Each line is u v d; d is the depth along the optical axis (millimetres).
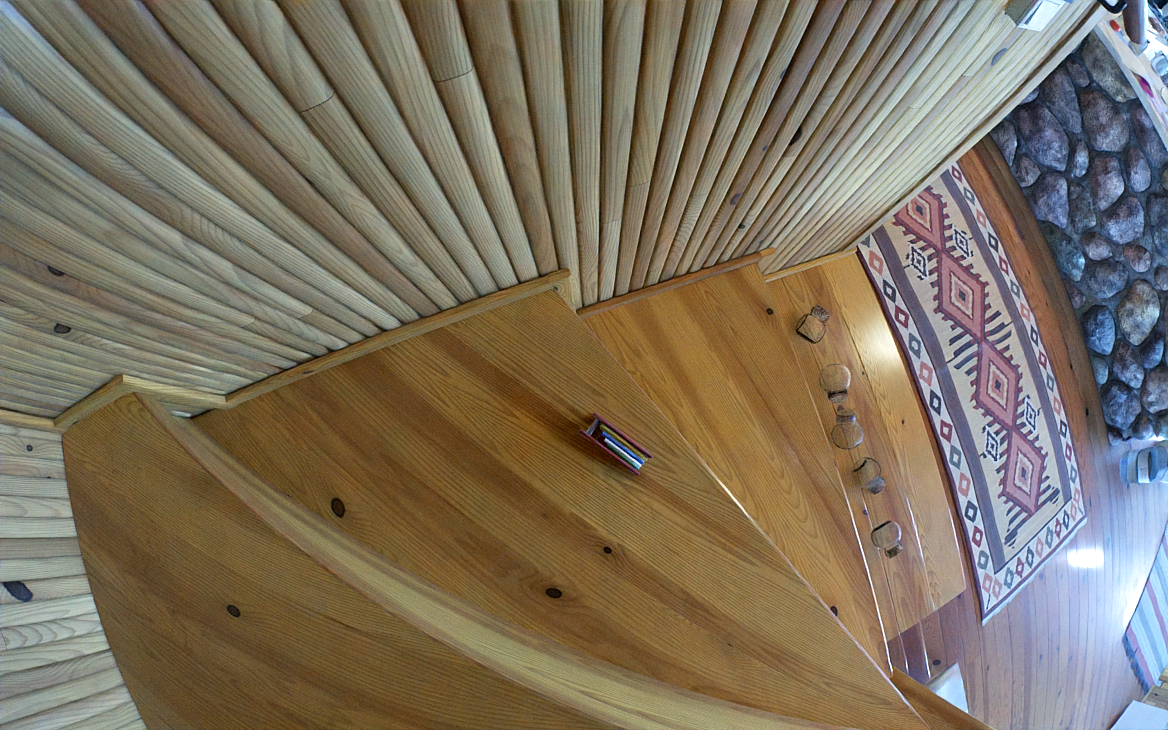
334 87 263
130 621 405
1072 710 1040
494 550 658
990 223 1517
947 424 1360
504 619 634
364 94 275
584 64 323
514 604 642
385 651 419
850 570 856
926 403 1374
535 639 609
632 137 448
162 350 454
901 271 1470
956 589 1040
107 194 222
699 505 671
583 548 659
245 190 304
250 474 652
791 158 584
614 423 696
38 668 213
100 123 169
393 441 690
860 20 335
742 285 979
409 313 668
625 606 641
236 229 340
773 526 879
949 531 1077
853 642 620
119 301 331
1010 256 1495
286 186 324
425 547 658
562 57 316
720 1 291
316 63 238
